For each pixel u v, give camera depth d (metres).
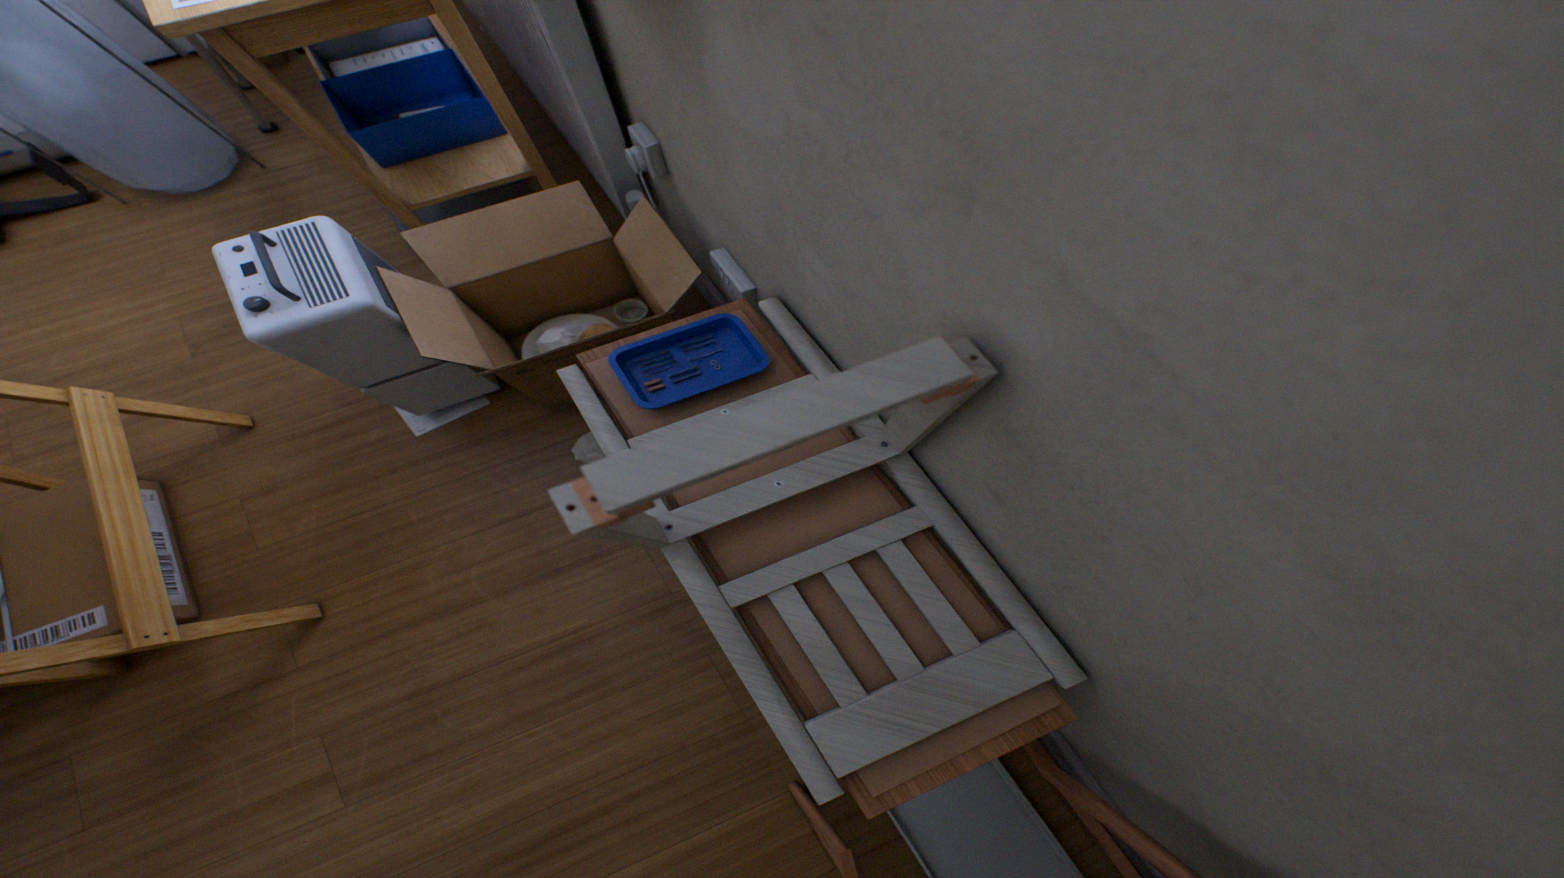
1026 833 1.017
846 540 0.761
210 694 1.119
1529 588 0.231
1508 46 0.158
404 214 1.237
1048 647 0.708
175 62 1.799
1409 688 0.310
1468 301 0.196
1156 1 0.225
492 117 1.246
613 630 1.159
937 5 0.317
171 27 0.771
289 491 1.272
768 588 0.738
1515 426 0.205
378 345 0.999
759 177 0.696
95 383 1.376
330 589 1.192
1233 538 0.358
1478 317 0.196
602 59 1.017
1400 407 0.234
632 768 1.068
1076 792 0.791
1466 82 0.168
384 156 1.235
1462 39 0.164
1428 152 0.184
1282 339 0.259
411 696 1.116
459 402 1.351
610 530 0.469
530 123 1.692
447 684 1.123
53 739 1.091
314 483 1.279
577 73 0.958
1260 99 0.214
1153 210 0.277
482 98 1.197
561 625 1.163
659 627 1.161
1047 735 1.012
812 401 0.426
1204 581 0.408
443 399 1.268
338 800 1.051
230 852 1.022
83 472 1.291
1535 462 0.206
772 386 0.869
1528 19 0.153
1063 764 1.030
